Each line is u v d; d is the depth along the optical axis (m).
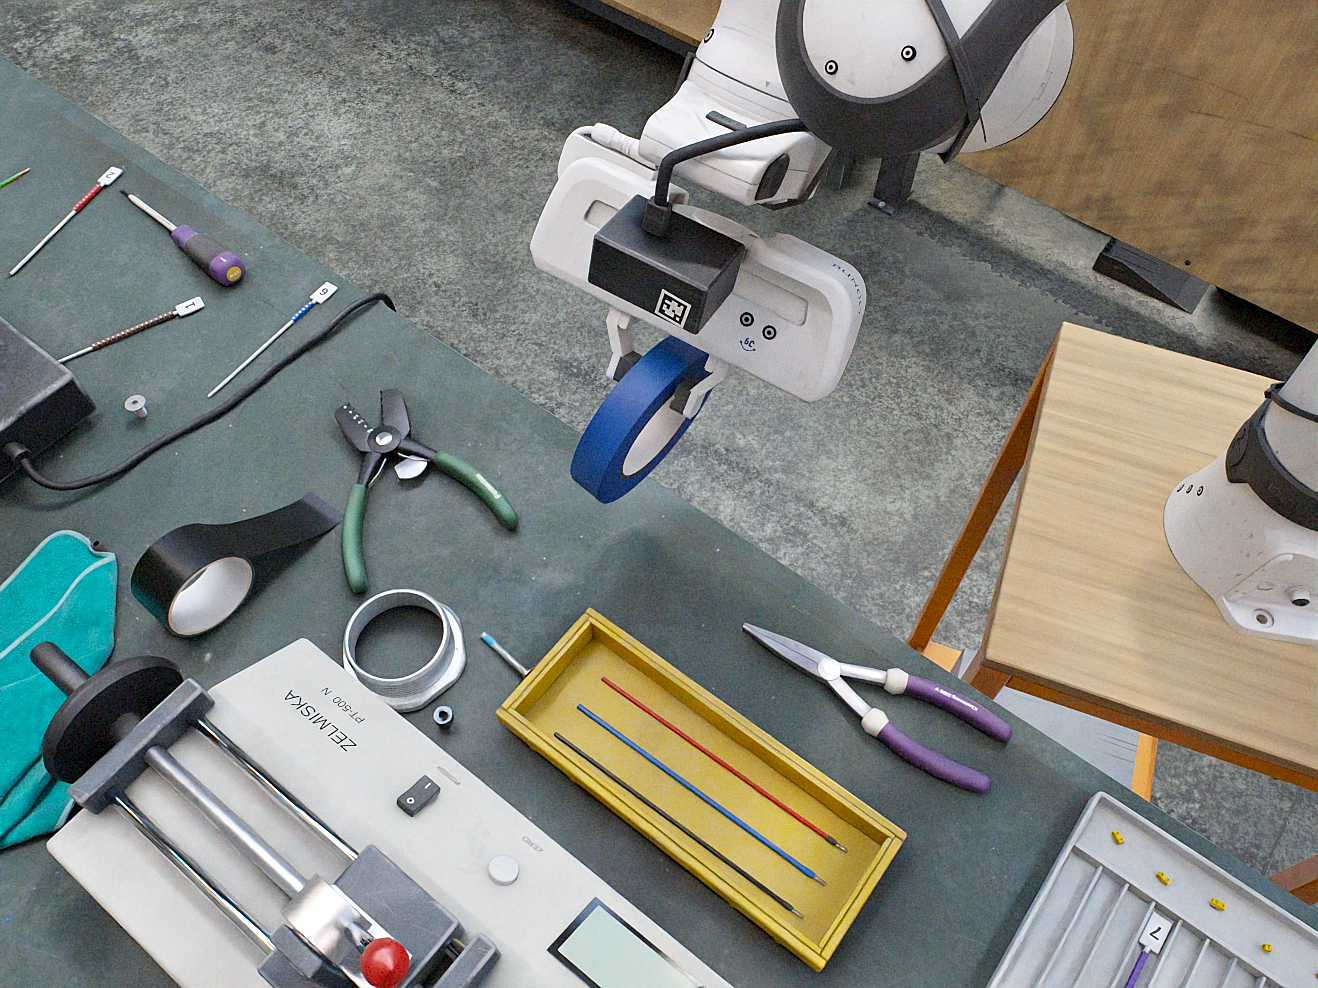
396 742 0.683
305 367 0.903
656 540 0.817
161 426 0.869
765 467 1.940
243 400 0.884
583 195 0.615
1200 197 1.826
